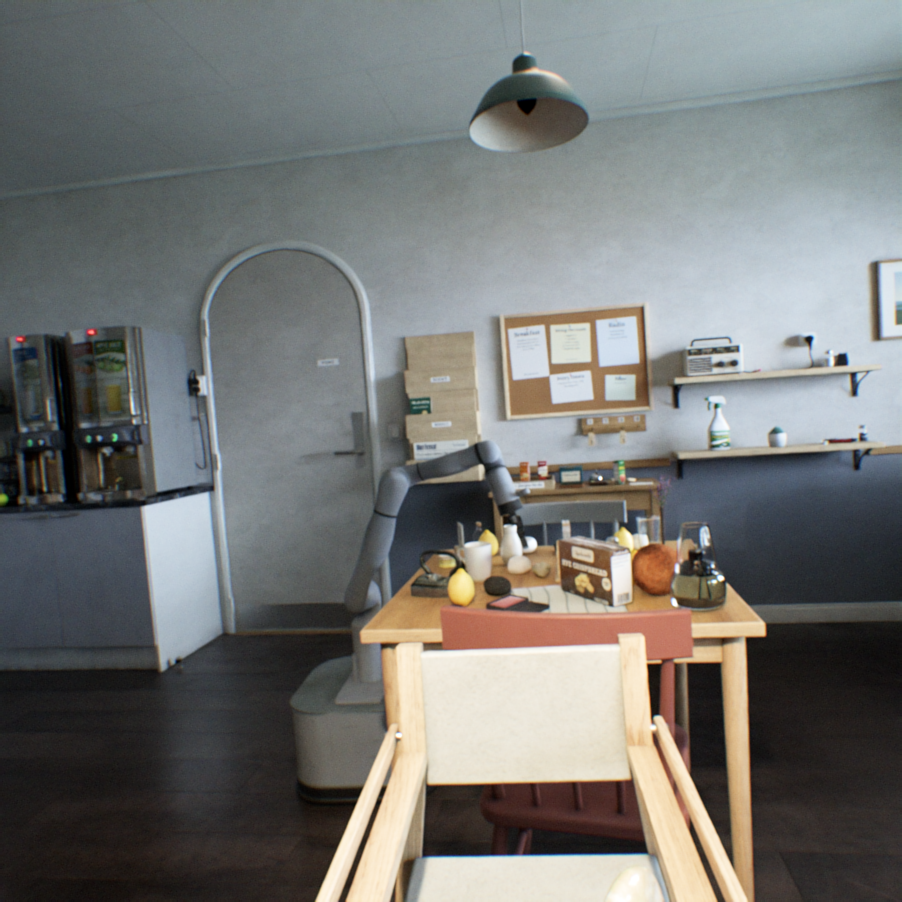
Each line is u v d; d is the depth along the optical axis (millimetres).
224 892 1603
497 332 3381
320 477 3560
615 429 3313
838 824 1705
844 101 3071
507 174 3320
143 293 3654
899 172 3057
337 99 2917
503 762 865
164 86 2712
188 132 3133
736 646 1241
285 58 2567
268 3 2233
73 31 2322
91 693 2940
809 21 2565
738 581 3288
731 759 1265
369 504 3530
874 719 2238
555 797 1165
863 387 3142
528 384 3363
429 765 873
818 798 1819
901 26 2654
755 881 1523
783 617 3256
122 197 3634
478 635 1046
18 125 2964
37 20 2254
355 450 3455
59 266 3718
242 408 3600
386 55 2595
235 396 3601
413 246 3414
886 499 3161
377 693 2016
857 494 3178
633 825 1076
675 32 2572
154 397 3296
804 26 2596
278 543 3622
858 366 2954
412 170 3388
